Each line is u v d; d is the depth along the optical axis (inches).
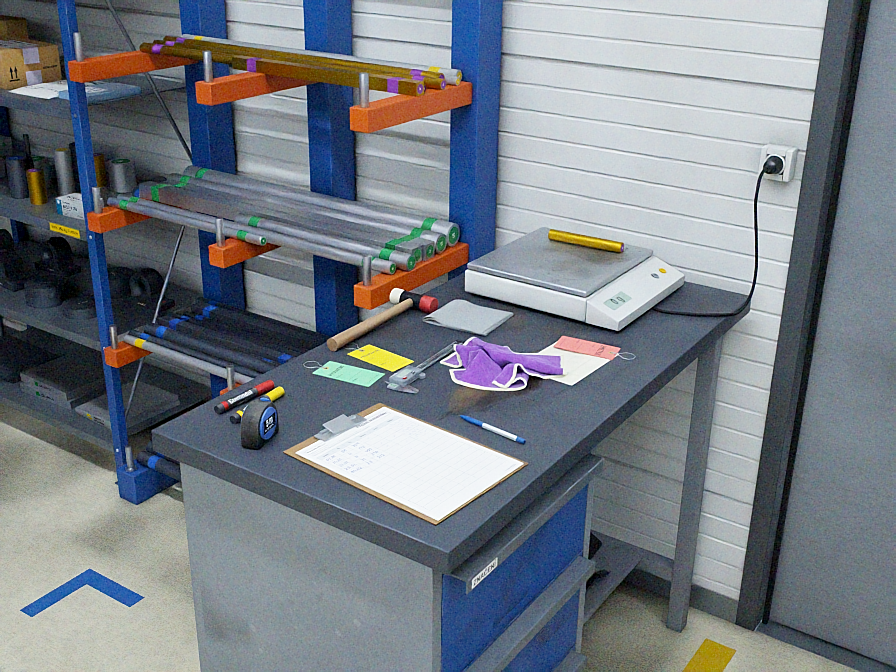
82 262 147.65
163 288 128.19
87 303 130.58
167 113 122.25
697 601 109.69
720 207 94.58
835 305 93.81
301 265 126.67
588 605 97.83
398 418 71.64
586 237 95.72
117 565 115.48
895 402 93.60
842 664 102.67
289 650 70.62
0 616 107.40
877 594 100.56
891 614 100.41
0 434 141.54
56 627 105.98
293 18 115.02
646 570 106.35
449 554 58.14
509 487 64.16
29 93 118.59
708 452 103.41
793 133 88.85
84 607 108.89
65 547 118.38
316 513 63.22
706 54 90.83
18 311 131.21
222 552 71.30
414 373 77.15
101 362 149.50
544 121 101.77
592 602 98.24
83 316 128.95
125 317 129.96
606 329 86.51
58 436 141.27
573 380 77.68
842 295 93.17
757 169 91.57
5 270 136.92
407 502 62.16
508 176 106.08
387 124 90.22
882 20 84.21
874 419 95.17
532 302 89.09
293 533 66.34
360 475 64.85
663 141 95.60
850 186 89.76
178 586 112.28
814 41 85.54
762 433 99.46
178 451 69.05
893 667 102.38
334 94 110.46
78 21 134.86
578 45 97.23
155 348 117.99
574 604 80.12
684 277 95.12
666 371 80.09
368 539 61.34
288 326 122.38
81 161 114.19
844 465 98.22
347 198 116.33
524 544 69.94
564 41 97.89
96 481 131.12
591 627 107.16
